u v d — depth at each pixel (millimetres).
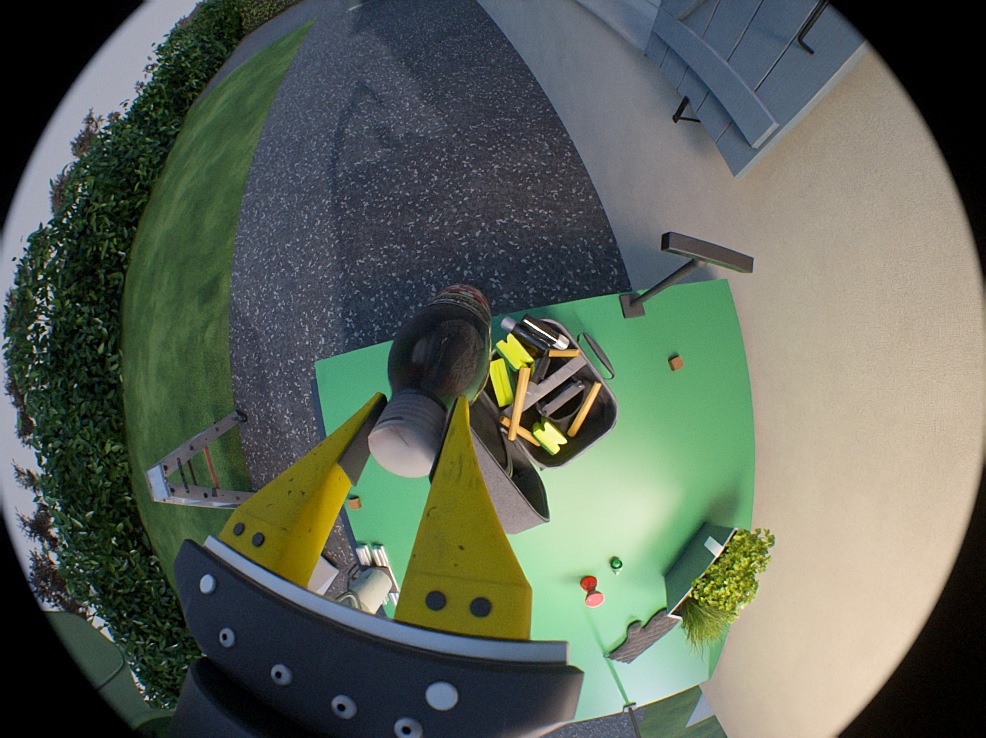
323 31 1894
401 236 1523
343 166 1602
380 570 656
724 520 597
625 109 791
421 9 1696
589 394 586
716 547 479
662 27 291
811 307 371
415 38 1644
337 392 720
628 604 616
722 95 291
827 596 222
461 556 55
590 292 1408
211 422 1659
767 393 574
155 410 1807
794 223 348
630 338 650
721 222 605
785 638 298
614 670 600
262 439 1588
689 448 622
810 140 197
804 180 267
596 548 638
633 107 737
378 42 1699
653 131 711
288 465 1558
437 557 55
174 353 1764
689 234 782
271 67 1950
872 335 209
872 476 198
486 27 1568
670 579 570
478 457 369
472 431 369
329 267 1567
